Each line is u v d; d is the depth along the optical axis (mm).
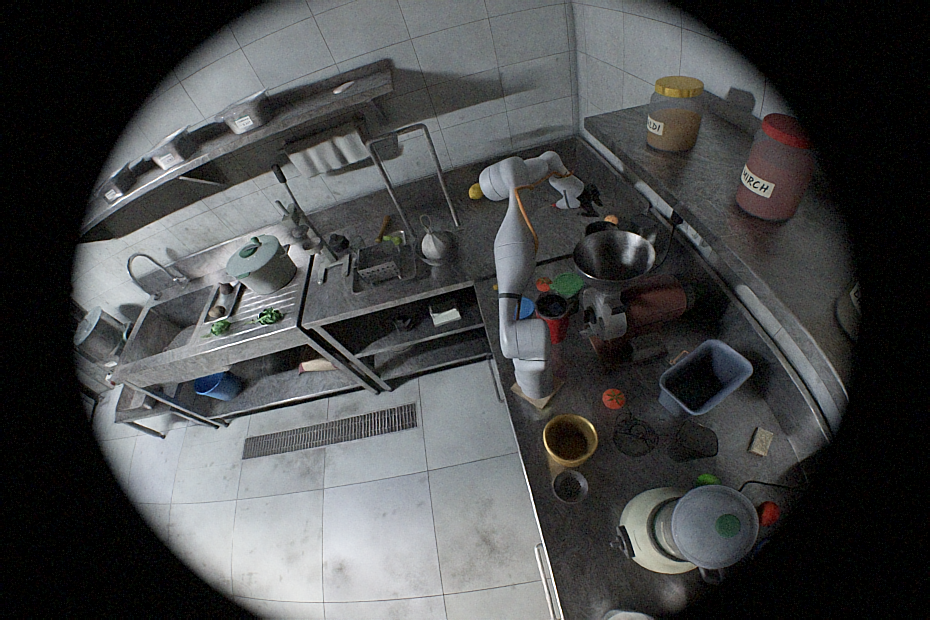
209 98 1162
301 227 1321
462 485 1619
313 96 1216
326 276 1541
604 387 932
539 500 792
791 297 380
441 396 1950
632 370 943
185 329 1806
